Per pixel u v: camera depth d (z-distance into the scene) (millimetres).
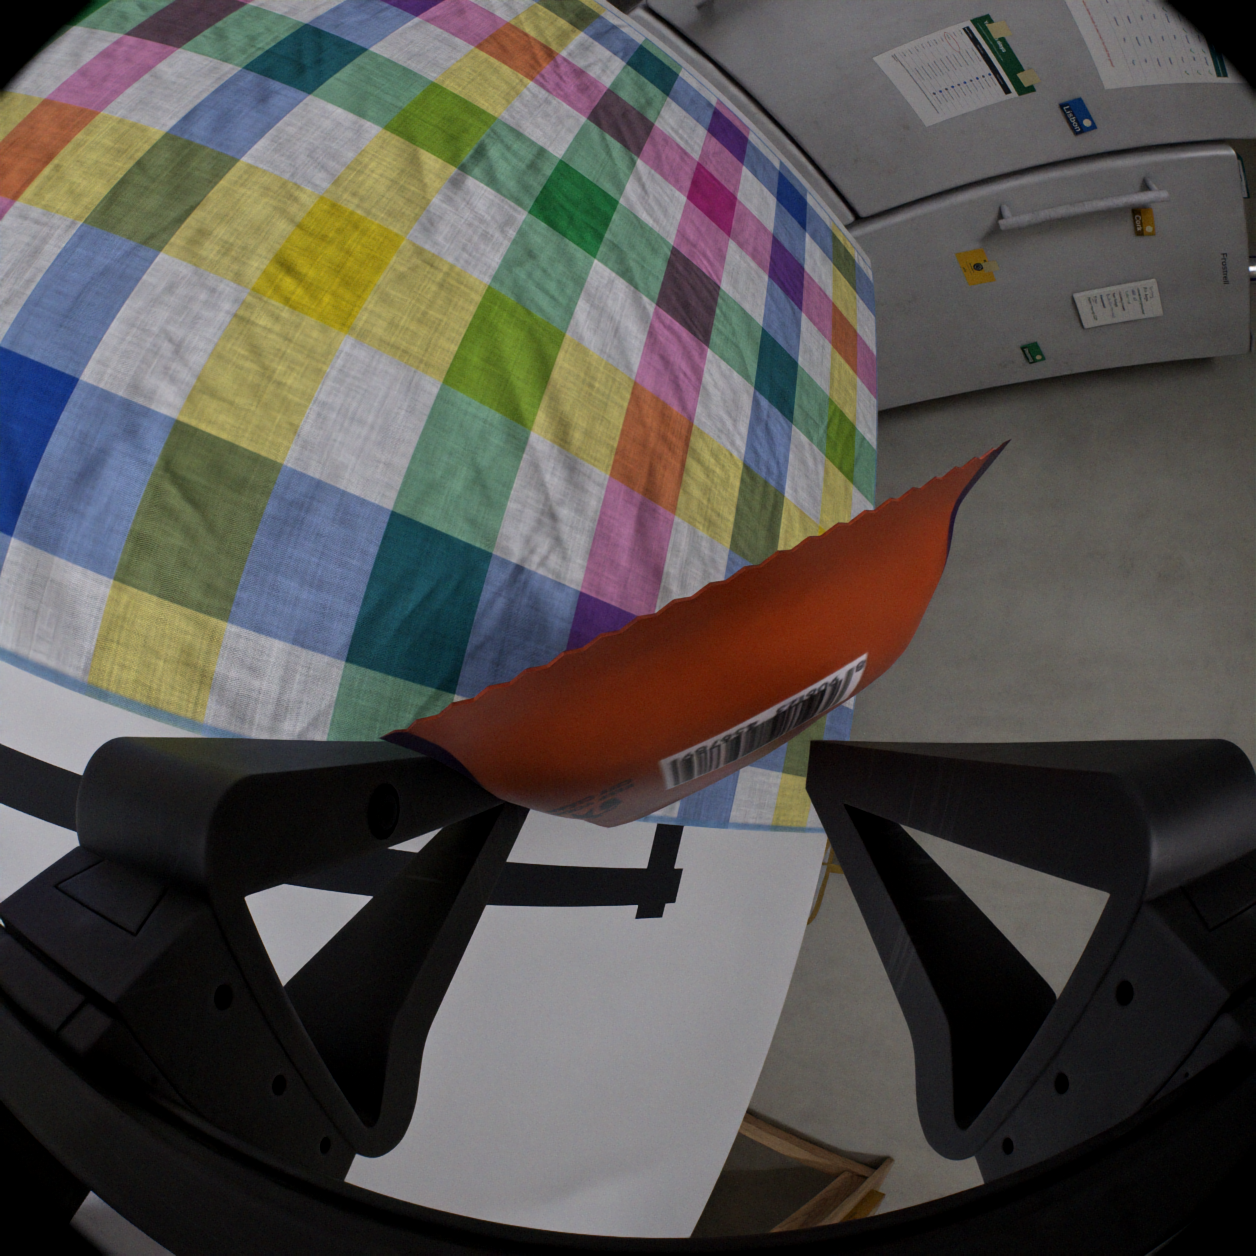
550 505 304
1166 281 578
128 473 164
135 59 101
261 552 207
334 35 185
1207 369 792
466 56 251
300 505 218
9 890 111
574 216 316
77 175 110
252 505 203
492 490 281
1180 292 577
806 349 495
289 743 57
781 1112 1123
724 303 414
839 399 532
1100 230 574
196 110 145
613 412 335
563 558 309
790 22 447
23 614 132
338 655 229
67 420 141
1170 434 888
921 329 1022
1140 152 387
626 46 356
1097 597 1004
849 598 70
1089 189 510
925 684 1297
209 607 191
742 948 411
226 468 194
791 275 493
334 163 209
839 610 70
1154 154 367
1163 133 314
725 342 411
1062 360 925
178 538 181
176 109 137
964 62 409
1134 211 489
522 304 292
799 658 71
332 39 185
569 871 306
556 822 302
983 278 819
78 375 141
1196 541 817
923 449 1459
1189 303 583
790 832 452
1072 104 377
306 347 215
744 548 413
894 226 786
